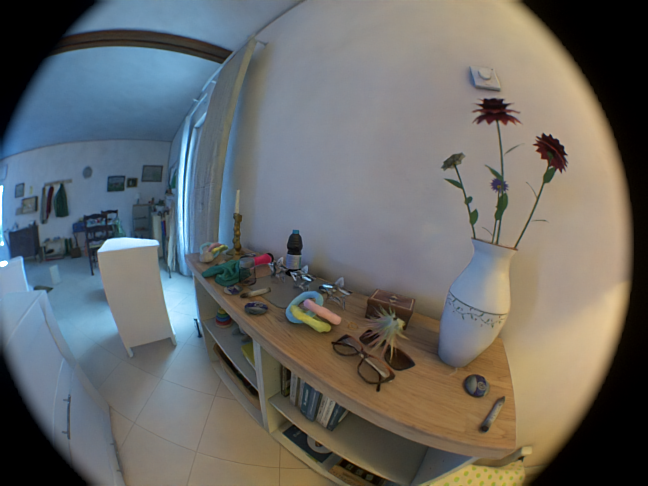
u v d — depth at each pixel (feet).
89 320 2.784
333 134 1.958
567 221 0.455
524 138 0.646
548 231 0.634
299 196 2.415
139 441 0.919
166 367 2.815
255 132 2.994
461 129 1.063
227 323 2.879
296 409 1.558
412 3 0.672
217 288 1.678
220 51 3.326
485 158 0.980
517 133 0.685
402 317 1.249
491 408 0.386
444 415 0.481
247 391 2.132
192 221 4.187
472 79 0.797
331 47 1.701
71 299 2.971
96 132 5.417
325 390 0.800
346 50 1.577
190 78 4.570
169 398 2.109
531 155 0.642
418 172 1.425
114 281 2.378
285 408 1.557
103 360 1.997
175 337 3.849
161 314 3.292
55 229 4.890
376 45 1.306
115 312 2.382
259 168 2.964
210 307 3.013
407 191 1.524
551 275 0.613
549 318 0.579
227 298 1.527
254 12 2.001
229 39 2.955
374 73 1.455
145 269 2.935
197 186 3.821
